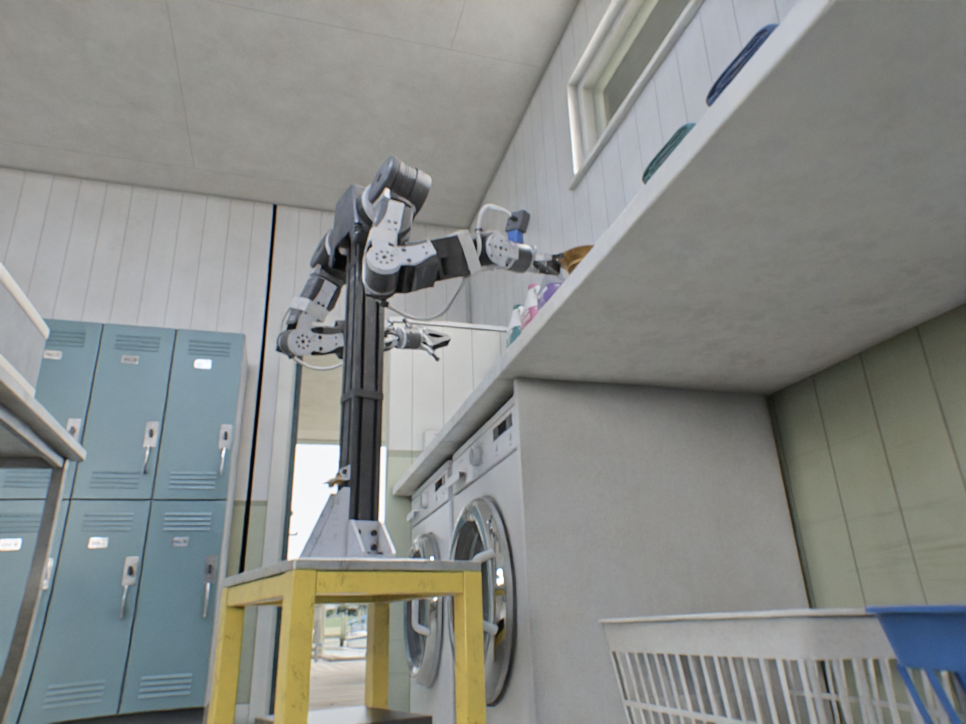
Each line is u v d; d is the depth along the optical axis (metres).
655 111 2.310
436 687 2.054
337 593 1.005
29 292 3.776
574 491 1.422
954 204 0.919
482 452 1.746
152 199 4.162
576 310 1.176
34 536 2.987
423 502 2.336
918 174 0.853
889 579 1.317
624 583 1.380
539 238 3.311
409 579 1.072
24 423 1.663
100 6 3.011
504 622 1.430
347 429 1.284
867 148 0.801
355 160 3.996
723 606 1.422
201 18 3.070
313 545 1.214
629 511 1.440
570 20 3.135
